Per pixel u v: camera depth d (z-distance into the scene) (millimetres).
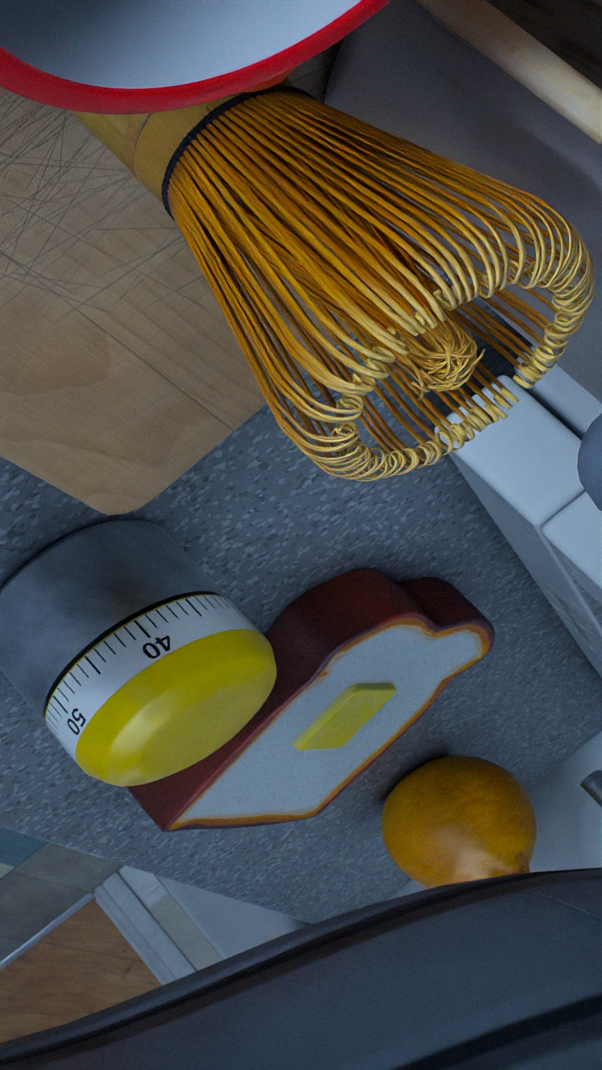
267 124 279
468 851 793
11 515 460
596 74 281
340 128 277
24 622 475
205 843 736
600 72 281
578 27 288
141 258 373
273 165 283
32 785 592
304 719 627
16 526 465
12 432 393
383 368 259
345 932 66
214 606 476
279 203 268
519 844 802
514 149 327
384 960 63
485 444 524
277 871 823
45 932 3321
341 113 286
